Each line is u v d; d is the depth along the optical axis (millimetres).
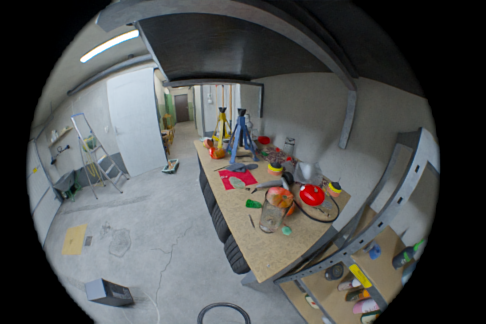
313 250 647
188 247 906
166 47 174
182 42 172
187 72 477
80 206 856
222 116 823
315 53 135
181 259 789
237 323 319
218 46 231
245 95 1122
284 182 460
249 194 452
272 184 463
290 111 679
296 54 225
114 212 1061
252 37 175
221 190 472
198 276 674
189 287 573
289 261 222
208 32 147
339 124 398
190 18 81
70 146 768
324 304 170
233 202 417
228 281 655
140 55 915
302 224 318
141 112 1476
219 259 830
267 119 926
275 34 143
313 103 499
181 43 176
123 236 819
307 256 703
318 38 88
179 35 135
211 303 473
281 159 707
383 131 183
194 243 951
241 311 413
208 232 1071
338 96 344
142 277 524
